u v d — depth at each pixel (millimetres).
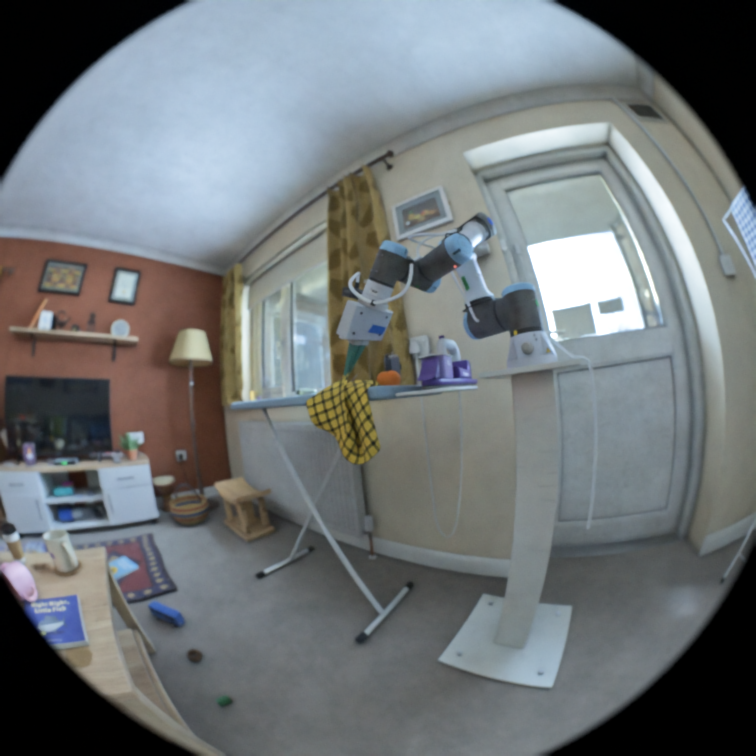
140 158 723
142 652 203
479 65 515
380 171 1234
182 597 619
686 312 490
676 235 422
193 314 2049
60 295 927
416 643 516
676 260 487
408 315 1116
